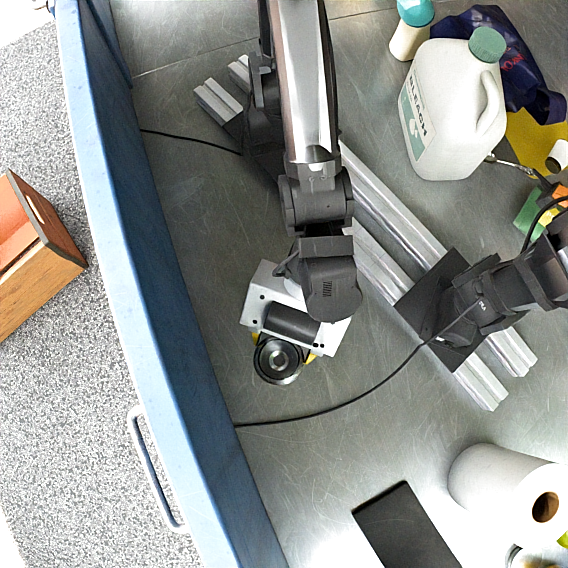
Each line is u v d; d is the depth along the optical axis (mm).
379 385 691
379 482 690
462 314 557
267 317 575
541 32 857
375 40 841
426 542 623
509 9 868
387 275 718
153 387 409
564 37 857
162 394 407
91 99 466
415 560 608
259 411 714
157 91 821
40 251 1266
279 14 372
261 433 707
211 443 483
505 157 792
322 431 707
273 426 709
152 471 470
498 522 490
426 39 769
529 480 474
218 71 827
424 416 709
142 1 869
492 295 483
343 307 498
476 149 654
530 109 810
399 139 798
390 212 730
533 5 874
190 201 778
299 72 406
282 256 759
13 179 1296
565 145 748
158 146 798
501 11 854
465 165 714
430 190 779
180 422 403
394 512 660
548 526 461
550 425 700
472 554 660
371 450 700
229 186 782
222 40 842
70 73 473
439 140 651
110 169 452
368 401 715
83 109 463
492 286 474
